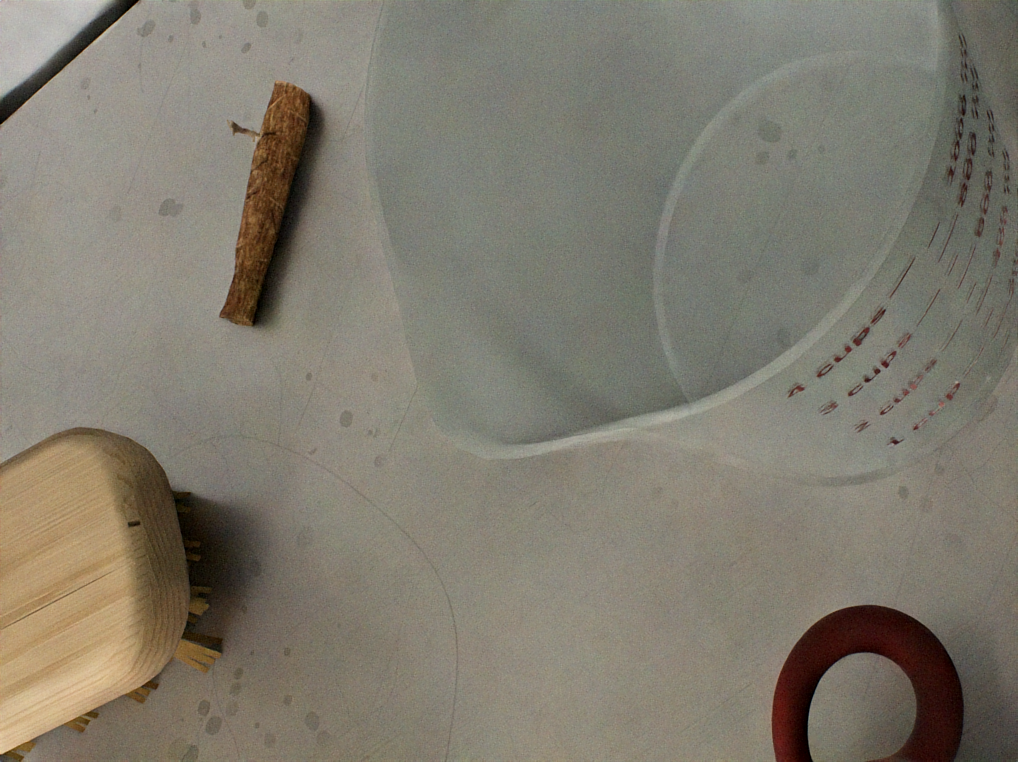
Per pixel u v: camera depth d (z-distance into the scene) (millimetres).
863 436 392
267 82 544
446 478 497
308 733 502
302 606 510
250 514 522
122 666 476
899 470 441
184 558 492
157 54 563
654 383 476
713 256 475
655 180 486
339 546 508
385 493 505
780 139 473
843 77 469
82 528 483
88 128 570
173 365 542
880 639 400
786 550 454
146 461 494
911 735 399
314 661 505
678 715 459
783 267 467
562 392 376
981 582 433
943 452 442
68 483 488
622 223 466
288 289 529
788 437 367
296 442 519
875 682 440
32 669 483
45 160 575
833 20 472
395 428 507
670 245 481
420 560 497
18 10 570
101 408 550
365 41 532
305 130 530
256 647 514
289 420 521
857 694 441
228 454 528
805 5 444
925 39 435
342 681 500
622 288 485
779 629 452
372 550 503
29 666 483
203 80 554
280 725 506
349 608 503
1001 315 409
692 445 362
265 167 524
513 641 481
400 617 496
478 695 483
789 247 467
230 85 550
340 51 535
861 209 461
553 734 472
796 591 452
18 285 571
